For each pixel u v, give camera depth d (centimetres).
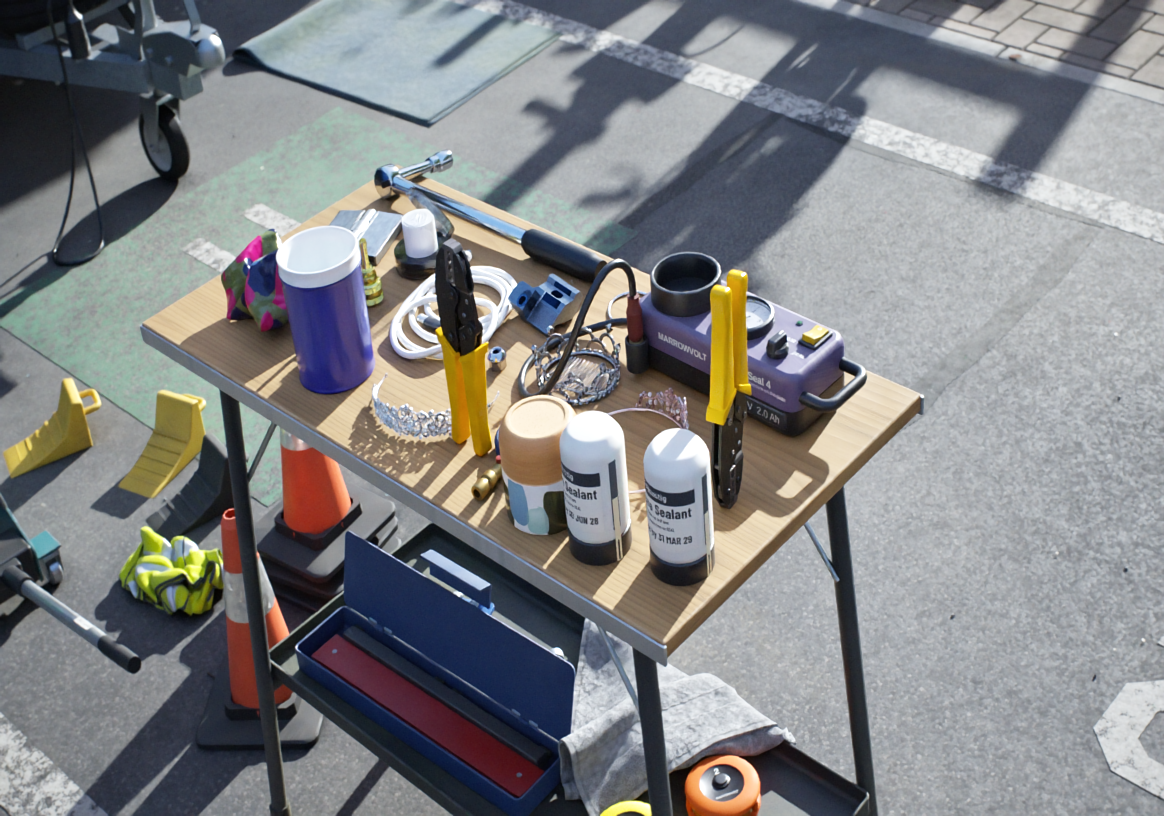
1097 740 257.4
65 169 440.8
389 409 194.8
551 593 175.3
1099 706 262.6
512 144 426.3
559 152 420.5
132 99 469.8
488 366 204.6
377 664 245.3
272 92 464.1
